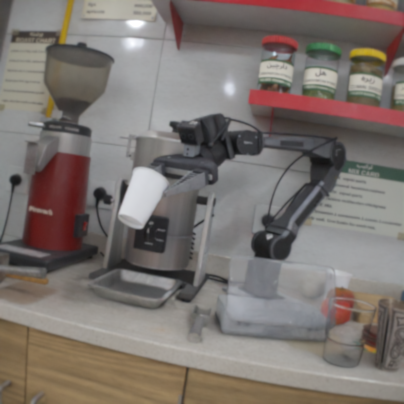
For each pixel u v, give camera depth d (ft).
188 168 2.632
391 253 3.704
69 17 4.036
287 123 3.833
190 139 2.653
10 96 4.263
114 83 4.084
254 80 3.871
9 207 4.151
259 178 3.881
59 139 3.335
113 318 2.341
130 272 3.199
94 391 2.223
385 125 3.283
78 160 3.418
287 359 2.106
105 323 2.239
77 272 3.231
